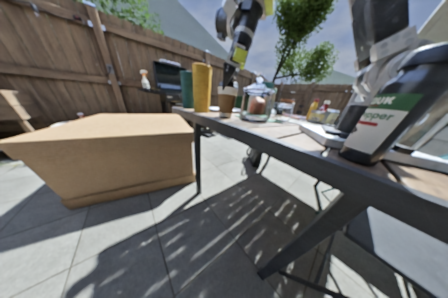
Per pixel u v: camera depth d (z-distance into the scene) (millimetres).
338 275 523
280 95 4159
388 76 155
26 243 490
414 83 85
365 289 477
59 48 1129
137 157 730
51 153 503
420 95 84
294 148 152
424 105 86
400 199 86
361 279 511
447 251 271
